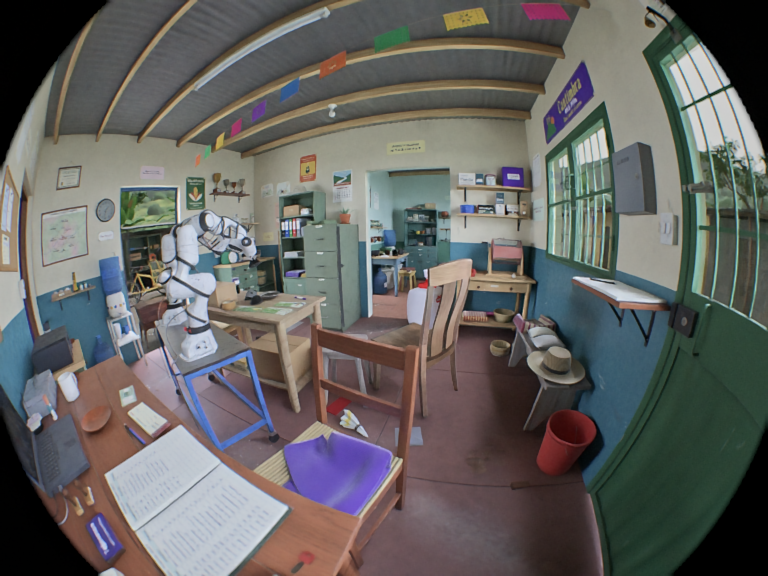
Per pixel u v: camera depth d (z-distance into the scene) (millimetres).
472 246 2861
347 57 1285
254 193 3627
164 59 652
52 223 651
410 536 700
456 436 1321
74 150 660
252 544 204
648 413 494
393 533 719
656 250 568
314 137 3093
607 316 968
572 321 1422
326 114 2378
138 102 928
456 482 984
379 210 5148
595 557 295
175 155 2077
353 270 3182
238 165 3189
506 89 1535
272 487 343
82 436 211
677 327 415
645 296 567
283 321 1351
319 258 2814
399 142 2793
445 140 2626
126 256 4448
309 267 2885
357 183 3091
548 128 1587
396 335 1795
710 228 250
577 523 532
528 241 2634
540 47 869
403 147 2797
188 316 936
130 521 114
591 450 817
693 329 338
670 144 338
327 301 2919
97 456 199
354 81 1725
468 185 2486
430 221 5657
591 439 767
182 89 1091
